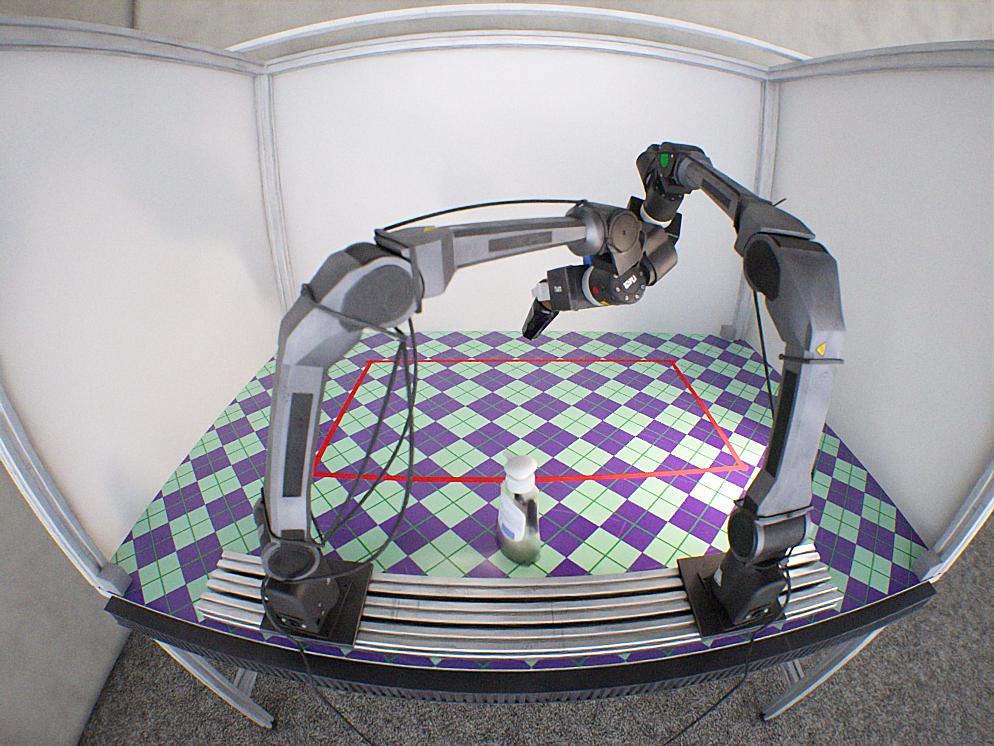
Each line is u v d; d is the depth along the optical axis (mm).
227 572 504
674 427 839
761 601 388
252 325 1027
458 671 425
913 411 545
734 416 864
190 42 541
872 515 562
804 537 373
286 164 1015
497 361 1098
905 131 472
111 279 524
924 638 812
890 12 707
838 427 772
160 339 668
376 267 310
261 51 922
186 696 818
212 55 629
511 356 1122
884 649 843
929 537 466
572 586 503
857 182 643
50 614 641
